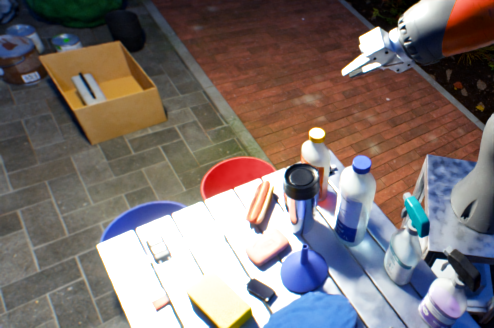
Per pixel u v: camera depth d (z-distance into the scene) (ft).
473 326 3.112
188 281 2.783
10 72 6.040
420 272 3.308
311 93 7.921
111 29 6.944
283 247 3.070
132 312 2.566
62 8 6.920
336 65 8.762
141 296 2.642
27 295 4.403
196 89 7.175
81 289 4.580
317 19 9.833
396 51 2.261
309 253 3.065
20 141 5.608
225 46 8.197
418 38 2.144
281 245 3.059
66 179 5.411
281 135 6.971
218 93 7.246
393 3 11.446
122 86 6.746
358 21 10.289
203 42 8.103
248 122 6.969
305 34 9.258
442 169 4.764
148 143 6.142
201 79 7.373
